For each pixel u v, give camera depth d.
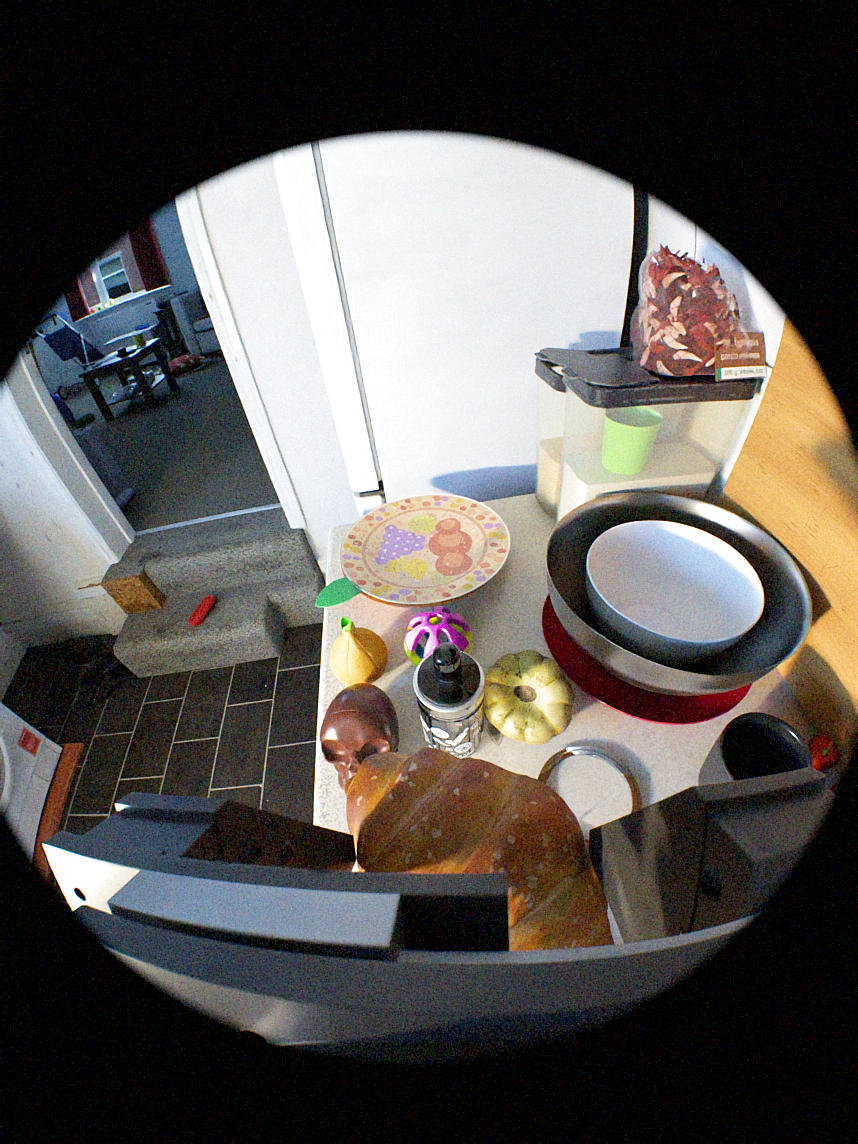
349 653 0.459
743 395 0.419
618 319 0.603
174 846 0.065
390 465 0.753
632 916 0.093
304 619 1.798
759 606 0.386
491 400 0.686
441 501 0.681
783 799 0.058
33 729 1.330
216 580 1.705
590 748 0.414
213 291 1.027
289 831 0.101
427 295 0.560
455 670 0.339
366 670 0.464
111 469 1.892
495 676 0.398
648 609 0.517
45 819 1.270
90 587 1.676
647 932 0.082
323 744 0.403
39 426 1.251
